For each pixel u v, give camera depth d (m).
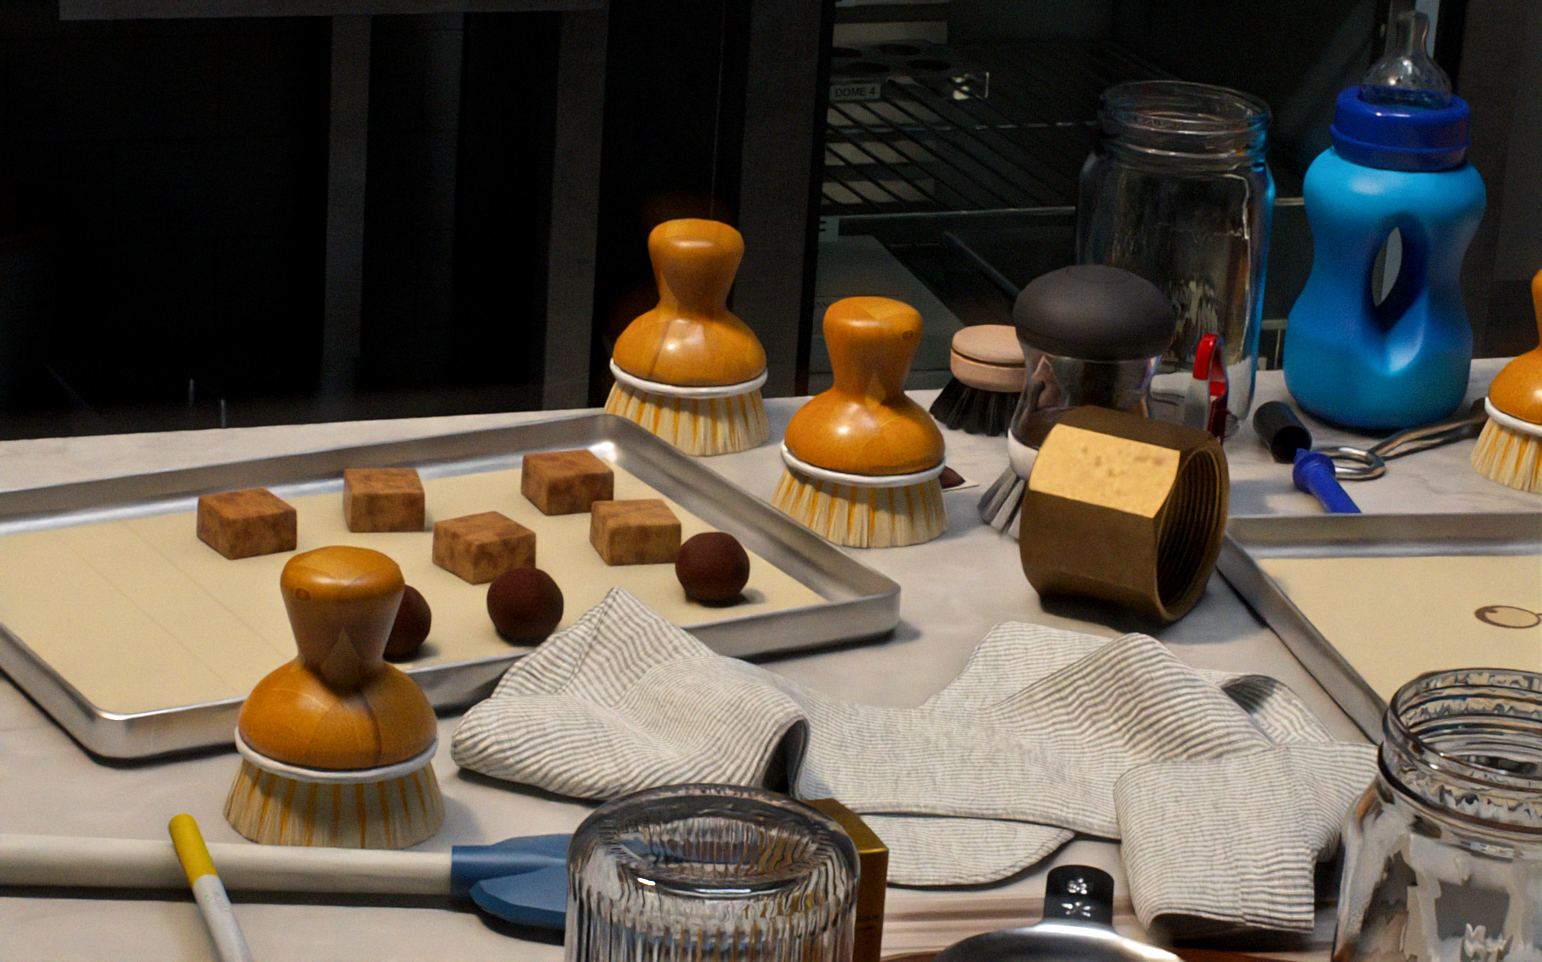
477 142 3.941
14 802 1.265
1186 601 1.482
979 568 1.514
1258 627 1.475
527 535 1.460
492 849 1.215
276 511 1.466
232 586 1.436
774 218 3.305
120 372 3.557
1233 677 1.376
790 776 1.284
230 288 3.991
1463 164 1.674
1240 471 1.637
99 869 1.203
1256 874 1.227
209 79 3.915
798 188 3.304
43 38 3.846
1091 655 1.344
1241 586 1.495
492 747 1.294
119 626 1.395
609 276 3.596
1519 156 4.289
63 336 3.948
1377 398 1.677
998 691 1.389
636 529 1.477
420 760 1.250
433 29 3.977
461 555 1.454
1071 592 1.474
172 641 1.385
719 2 3.300
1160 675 1.323
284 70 3.938
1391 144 1.654
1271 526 1.536
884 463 1.520
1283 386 1.746
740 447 1.619
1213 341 1.581
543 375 3.310
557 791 1.291
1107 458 1.454
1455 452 1.677
